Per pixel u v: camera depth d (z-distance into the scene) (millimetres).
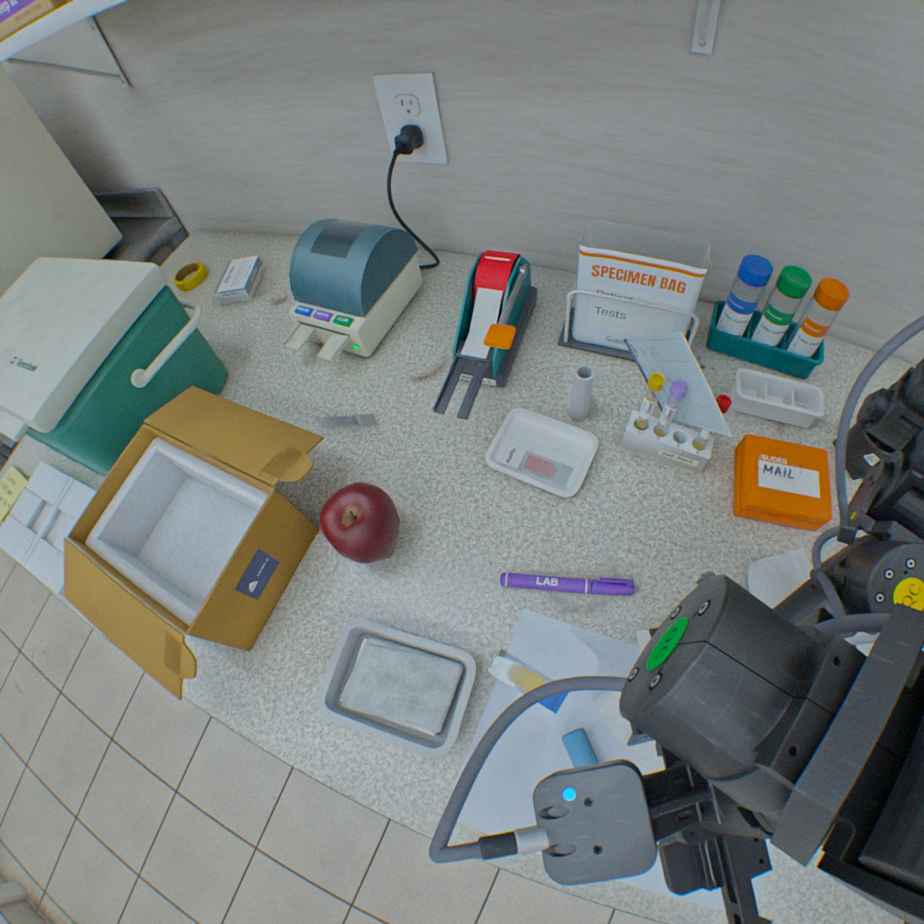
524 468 533
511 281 538
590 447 531
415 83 503
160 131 695
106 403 481
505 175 584
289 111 596
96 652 1358
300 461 456
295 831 1057
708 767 129
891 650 108
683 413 478
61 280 522
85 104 675
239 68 549
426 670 422
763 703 119
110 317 459
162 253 1047
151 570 494
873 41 282
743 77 367
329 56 504
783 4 295
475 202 640
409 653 433
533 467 529
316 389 633
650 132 460
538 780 382
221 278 748
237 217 843
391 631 438
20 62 451
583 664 427
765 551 451
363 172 659
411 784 393
